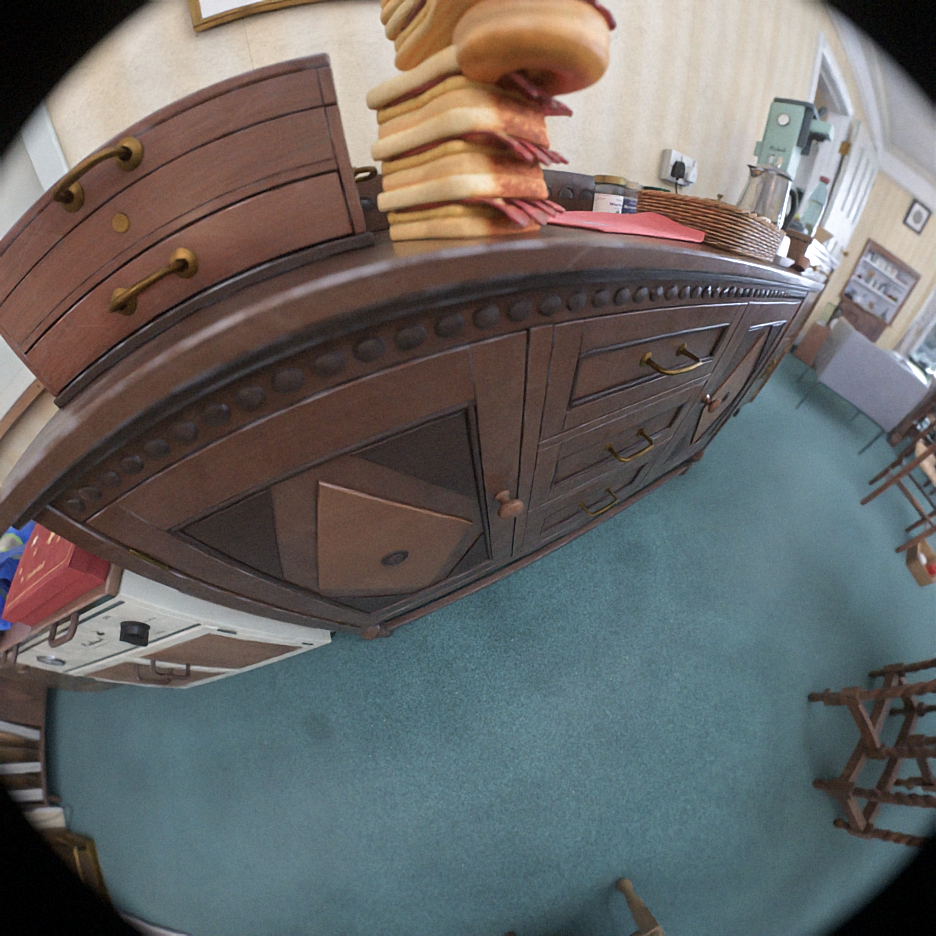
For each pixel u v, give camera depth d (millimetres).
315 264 154
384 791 482
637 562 886
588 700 633
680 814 375
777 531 886
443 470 298
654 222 289
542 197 156
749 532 904
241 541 223
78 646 167
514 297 178
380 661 724
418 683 686
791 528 883
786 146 265
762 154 334
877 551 706
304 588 352
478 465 318
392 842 384
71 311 71
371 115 245
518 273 143
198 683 516
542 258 141
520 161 127
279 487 209
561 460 407
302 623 418
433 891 289
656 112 335
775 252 269
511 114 94
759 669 588
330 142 108
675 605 776
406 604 601
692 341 343
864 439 1209
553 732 586
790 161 288
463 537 468
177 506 155
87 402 71
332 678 682
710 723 527
